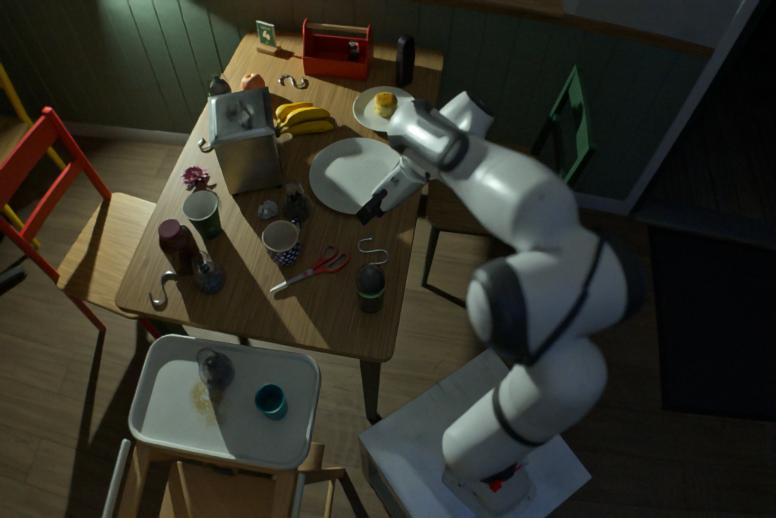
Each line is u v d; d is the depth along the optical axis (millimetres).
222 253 1308
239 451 1068
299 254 1314
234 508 1182
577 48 1678
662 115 1837
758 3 1398
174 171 1438
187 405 1112
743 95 2890
